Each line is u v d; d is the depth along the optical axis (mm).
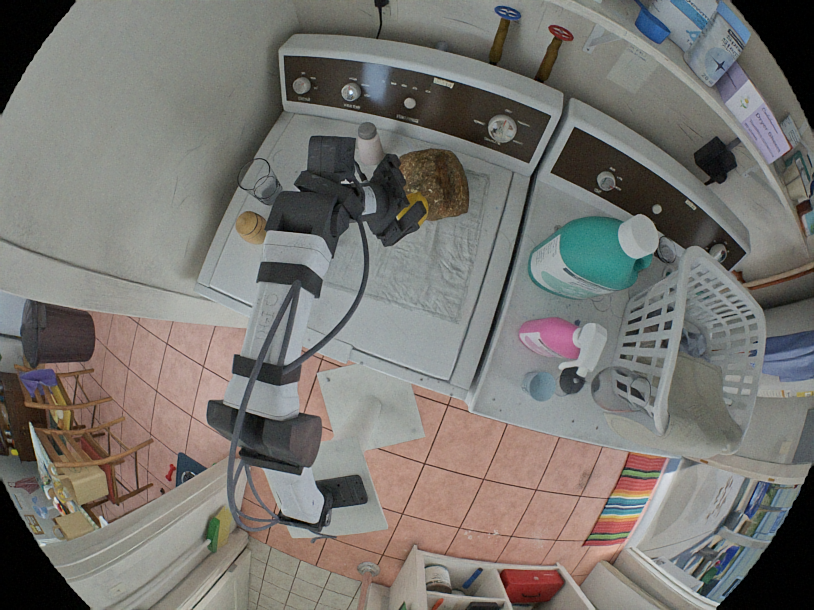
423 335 607
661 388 360
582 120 499
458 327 608
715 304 471
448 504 1386
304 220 296
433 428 1450
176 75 373
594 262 418
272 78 661
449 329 608
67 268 290
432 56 523
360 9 542
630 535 1286
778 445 393
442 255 627
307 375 1493
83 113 210
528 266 616
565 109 534
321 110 673
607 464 1388
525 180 659
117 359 1505
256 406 239
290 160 667
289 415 257
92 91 203
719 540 1069
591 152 541
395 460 1428
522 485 1392
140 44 239
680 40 192
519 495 1383
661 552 1212
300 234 287
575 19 382
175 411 1461
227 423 230
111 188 355
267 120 741
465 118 593
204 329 1530
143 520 598
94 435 1290
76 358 1326
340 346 603
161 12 224
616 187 577
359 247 631
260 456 299
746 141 195
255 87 620
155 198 480
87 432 1026
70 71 115
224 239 648
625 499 1336
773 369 405
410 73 539
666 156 491
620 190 578
